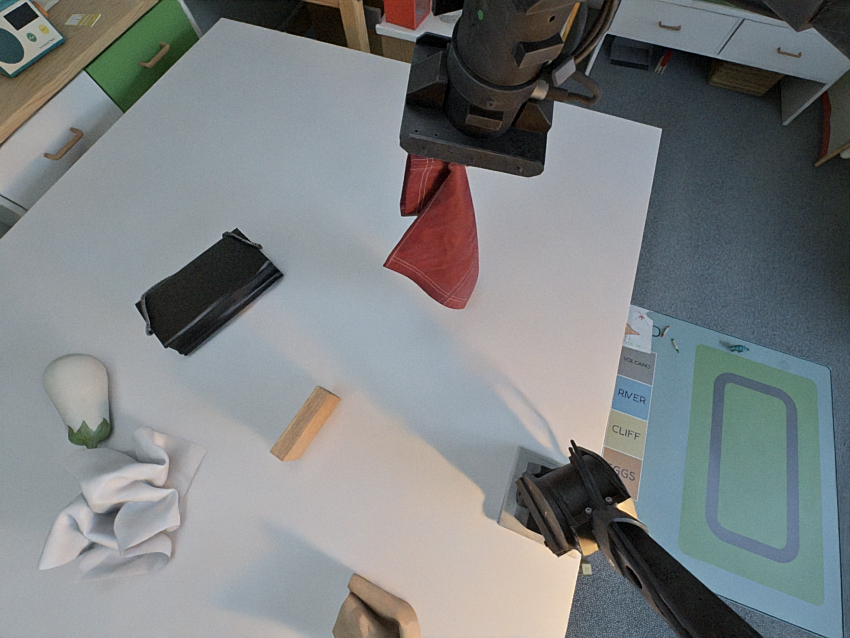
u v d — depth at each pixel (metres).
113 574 0.448
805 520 1.169
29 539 0.499
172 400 0.574
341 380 0.585
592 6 2.279
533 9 0.145
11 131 0.745
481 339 0.610
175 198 0.731
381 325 0.621
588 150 0.775
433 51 0.252
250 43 0.927
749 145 1.819
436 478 0.528
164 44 0.973
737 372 1.363
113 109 0.925
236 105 0.836
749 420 1.294
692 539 1.153
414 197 0.365
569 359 0.596
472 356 0.599
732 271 1.537
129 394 0.578
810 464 1.235
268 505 0.515
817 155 1.793
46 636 0.456
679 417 1.301
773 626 1.065
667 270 1.540
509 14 0.158
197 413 0.566
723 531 1.160
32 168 0.808
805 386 1.340
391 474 0.530
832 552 1.133
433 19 1.066
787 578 1.108
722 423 1.291
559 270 0.661
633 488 1.212
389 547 0.495
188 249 0.684
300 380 0.585
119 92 0.925
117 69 0.903
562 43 0.172
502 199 0.724
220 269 0.596
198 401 0.573
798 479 1.217
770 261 1.555
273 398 0.574
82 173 0.760
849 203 1.676
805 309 1.466
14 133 0.760
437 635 0.457
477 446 0.545
